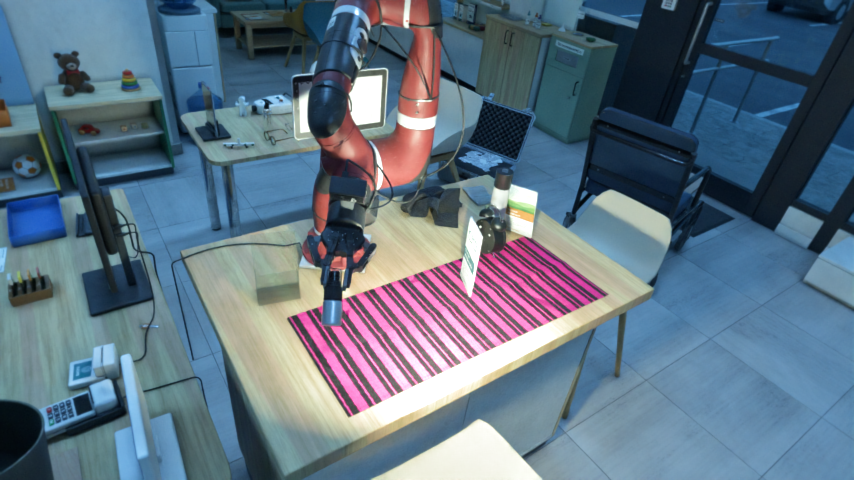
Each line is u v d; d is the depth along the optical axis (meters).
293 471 1.006
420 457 1.415
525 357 1.332
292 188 3.795
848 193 3.529
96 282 1.704
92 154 3.688
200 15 3.942
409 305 1.428
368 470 1.427
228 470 1.239
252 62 6.080
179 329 2.565
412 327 1.356
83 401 1.305
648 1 4.334
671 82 4.367
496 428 1.790
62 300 1.641
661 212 3.041
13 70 3.185
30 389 1.366
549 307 1.480
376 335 1.318
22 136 3.396
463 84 6.101
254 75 5.717
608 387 2.533
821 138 3.578
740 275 3.447
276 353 1.242
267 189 3.748
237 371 1.187
